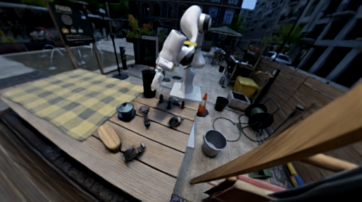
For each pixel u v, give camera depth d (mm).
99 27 10608
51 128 425
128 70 3391
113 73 3044
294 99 1414
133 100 705
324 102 994
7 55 3224
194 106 740
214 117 1956
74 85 749
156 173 357
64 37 1629
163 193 309
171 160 405
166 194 308
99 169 334
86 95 666
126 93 754
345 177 126
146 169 363
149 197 295
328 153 836
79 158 349
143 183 324
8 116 1250
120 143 398
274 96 1872
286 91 1600
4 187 198
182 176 1056
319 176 845
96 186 856
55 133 409
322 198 155
